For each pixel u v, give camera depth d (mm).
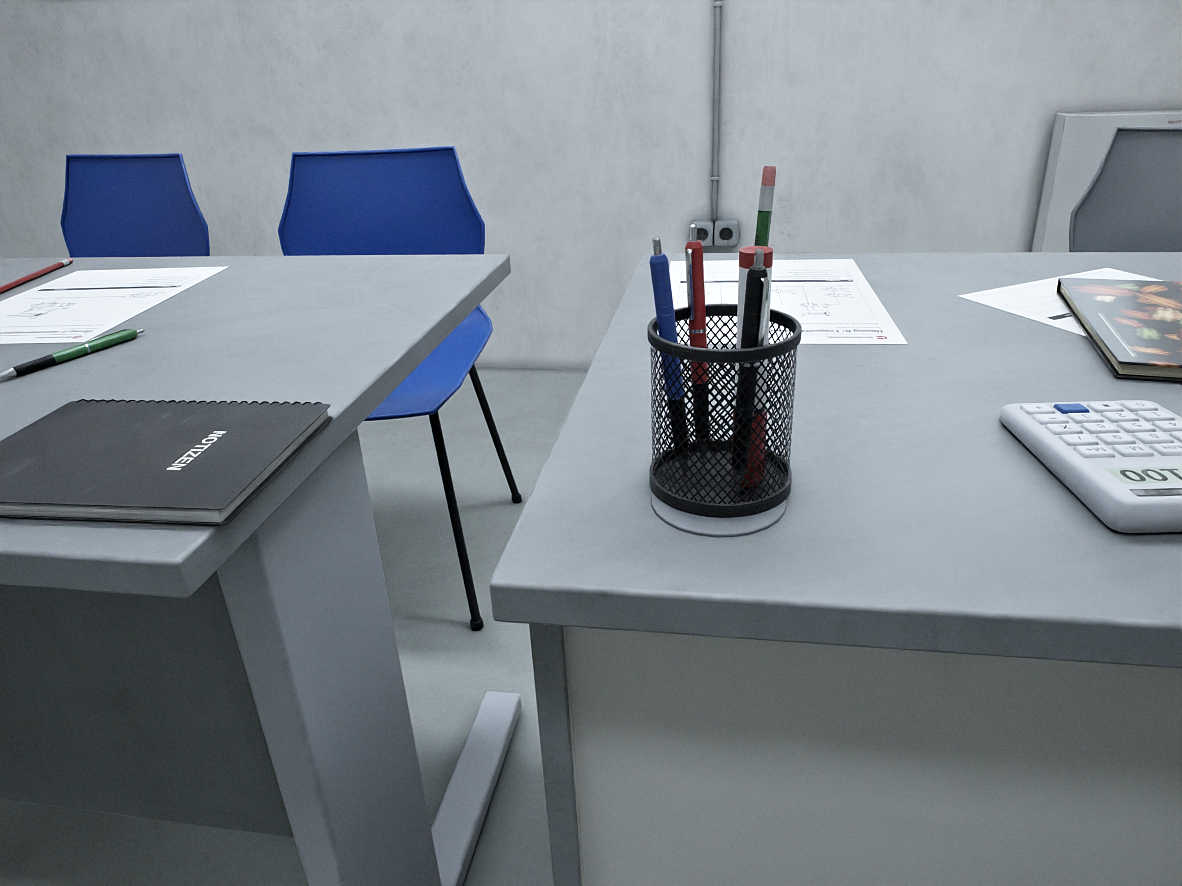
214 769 724
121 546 449
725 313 478
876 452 512
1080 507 443
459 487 2020
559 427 2313
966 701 439
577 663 472
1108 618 360
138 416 586
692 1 2202
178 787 744
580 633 462
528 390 2573
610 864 542
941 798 471
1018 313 746
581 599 400
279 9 2383
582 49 2298
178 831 1144
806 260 955
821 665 445
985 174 2266
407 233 1665
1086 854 472
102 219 1850
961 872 494
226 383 672
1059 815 463
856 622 379
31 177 2742
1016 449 507
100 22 2482
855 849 500
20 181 2755
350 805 736
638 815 518
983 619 368
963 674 432
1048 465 480
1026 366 631
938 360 650
